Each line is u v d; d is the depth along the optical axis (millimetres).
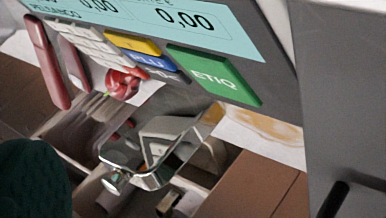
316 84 148
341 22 123
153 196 2226
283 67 183
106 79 439
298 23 135
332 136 161
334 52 133
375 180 161
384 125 139
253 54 186
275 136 366
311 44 137
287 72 186
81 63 526
